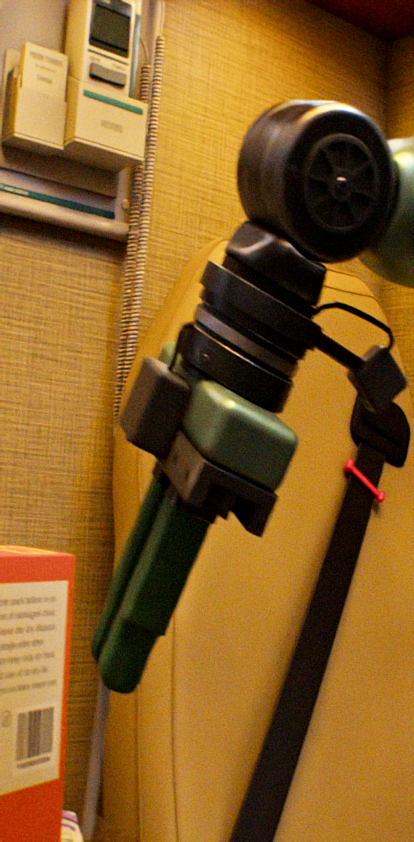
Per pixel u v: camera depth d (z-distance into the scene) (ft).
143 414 1.582
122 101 3.683
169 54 4.189
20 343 3.733
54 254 3.829
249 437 1.506
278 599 3.709
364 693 3.916
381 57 5.051
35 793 2.219
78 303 3.896
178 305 3.660
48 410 3.805
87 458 3.912
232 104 4.407
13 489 3.705
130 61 3.737
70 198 3.803
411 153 1.586
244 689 3.537
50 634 2.267
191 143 4.258
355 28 4.931
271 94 4.557
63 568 2.306
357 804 3.761
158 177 4.146
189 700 3.283
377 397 1.686
